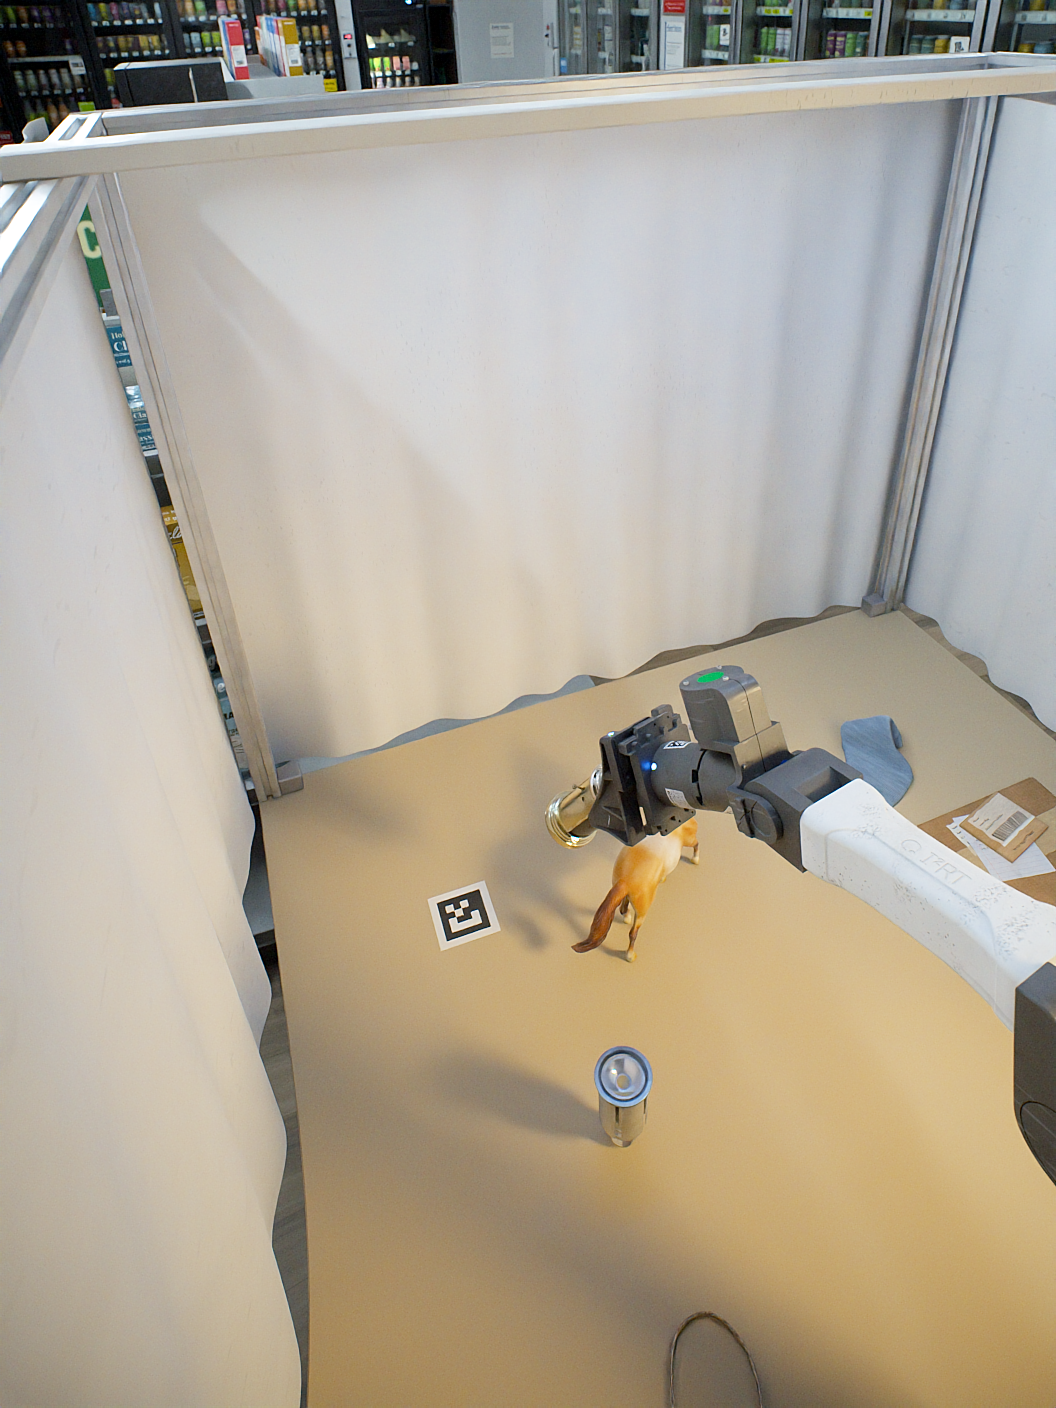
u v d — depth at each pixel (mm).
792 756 736
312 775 1227
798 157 1095
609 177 1014
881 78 672
